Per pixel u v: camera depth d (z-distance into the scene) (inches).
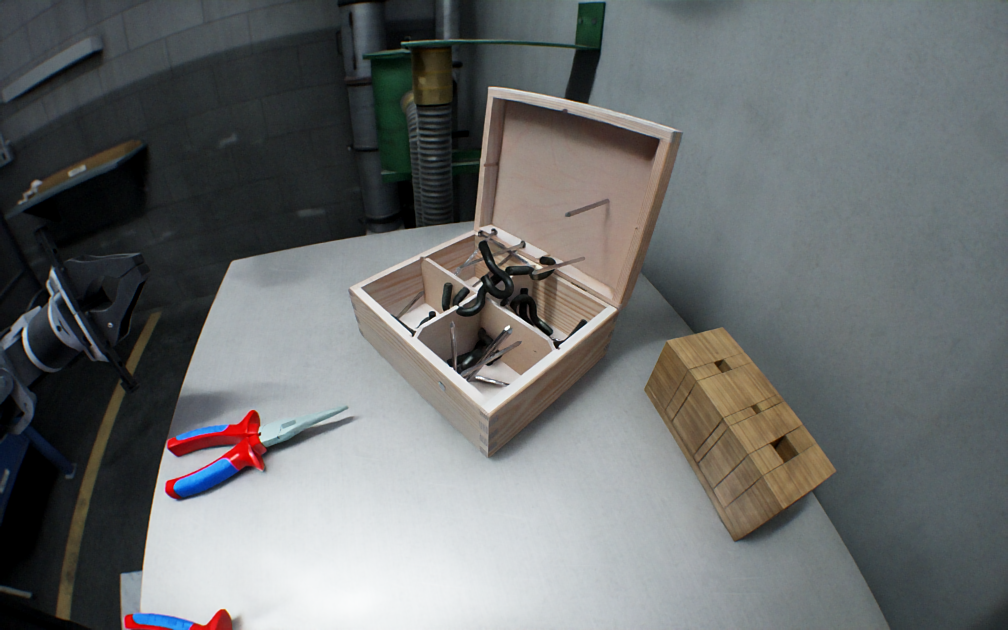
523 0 28.65
